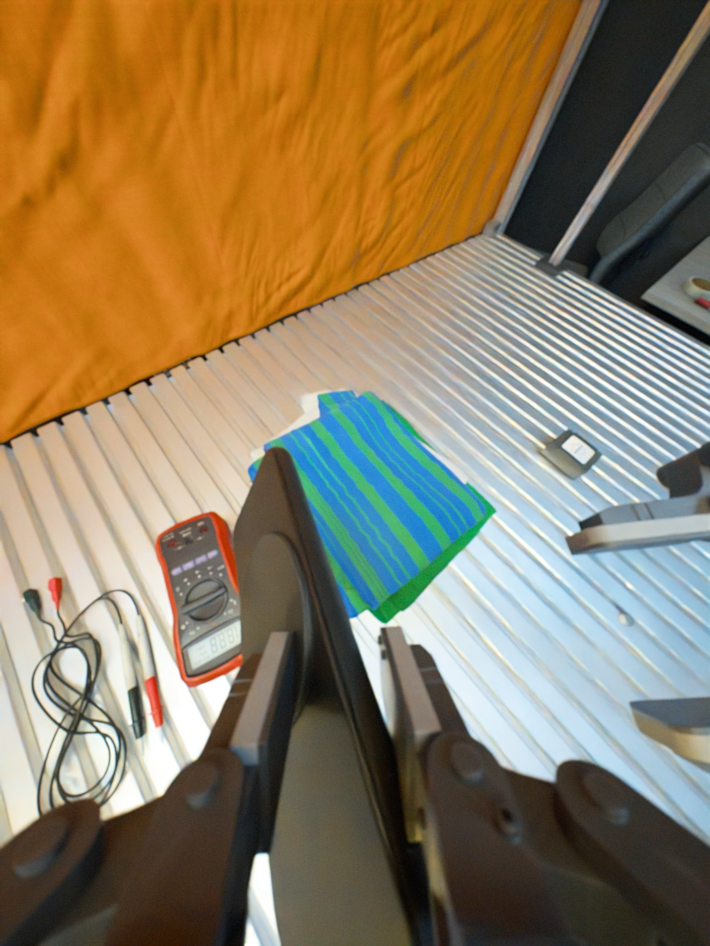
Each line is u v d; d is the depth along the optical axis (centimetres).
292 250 45.1
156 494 35.6
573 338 56.4
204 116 28.9
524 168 63.1
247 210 37.2
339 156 39.9
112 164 27.2
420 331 53.9
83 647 28.0
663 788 26.2
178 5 23.6
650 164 126.5
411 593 30.2
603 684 29.7
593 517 10.1
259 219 39.1
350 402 39.8
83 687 26.5
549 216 161.3
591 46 120.9
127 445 38.4
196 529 30.2
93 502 34.5
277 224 41.1
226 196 34.7
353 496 34.2
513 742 27.0
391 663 7.2
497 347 53.4
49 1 20.1
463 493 34.5
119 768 24.2
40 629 28.9
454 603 32.3
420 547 31.4
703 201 121.7
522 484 40.1
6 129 22.6
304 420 40.4
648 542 8.8
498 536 36.3
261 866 22.3
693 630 32.8
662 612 33.5
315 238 45.8
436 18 35.9
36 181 25.2
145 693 26.7
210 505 35.4
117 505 34.6
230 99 29.4
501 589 34.5
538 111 56.9
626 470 42.6
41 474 35.6
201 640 25.8
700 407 50.0
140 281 35.3
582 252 159.3
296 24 28.6
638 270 147.2
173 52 25.0
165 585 28.0
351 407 39.3
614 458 43.4
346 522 33.2
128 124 26.1
